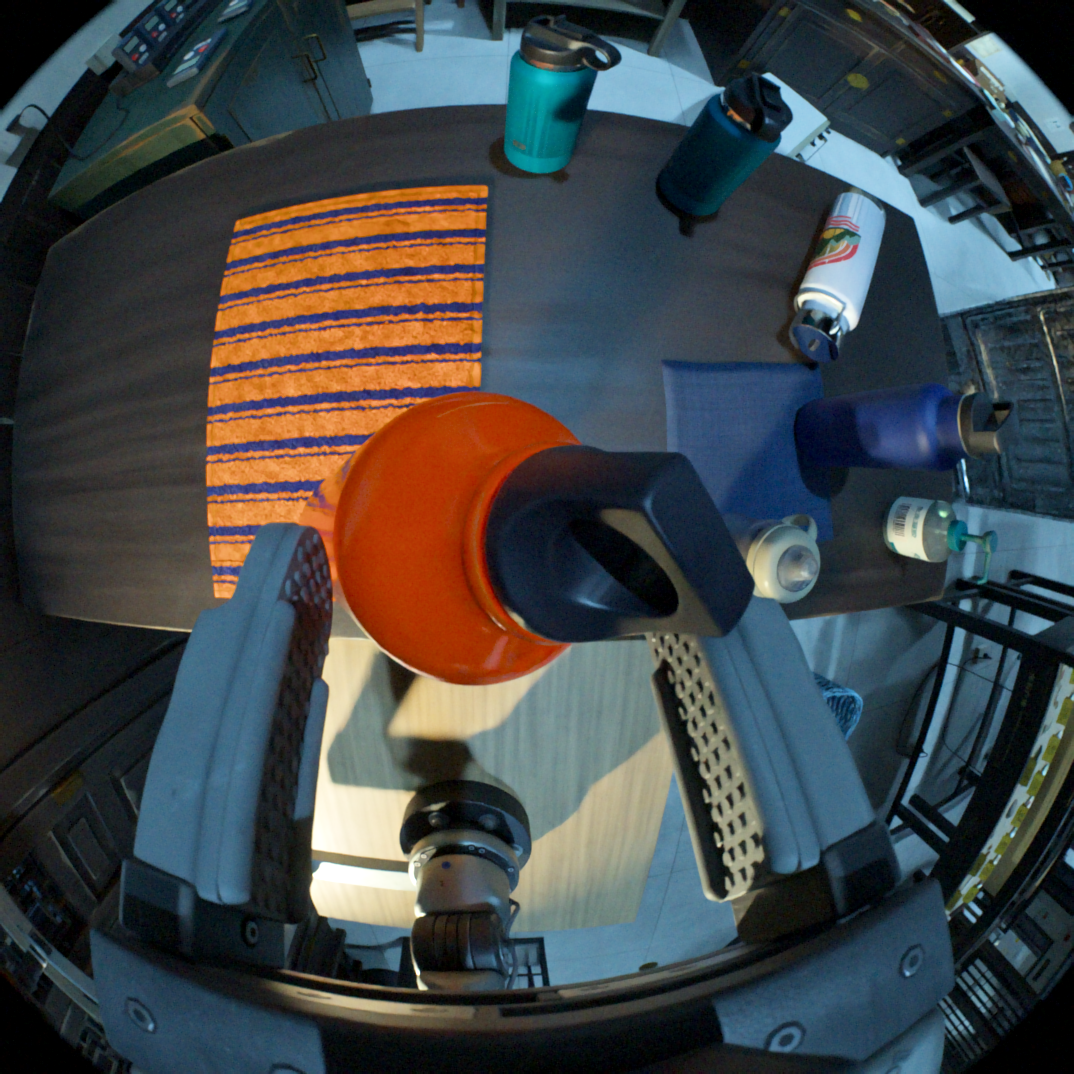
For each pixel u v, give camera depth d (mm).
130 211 332
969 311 933
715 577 61
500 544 75
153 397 385
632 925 1501
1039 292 560
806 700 60
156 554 410
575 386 426
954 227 1184
